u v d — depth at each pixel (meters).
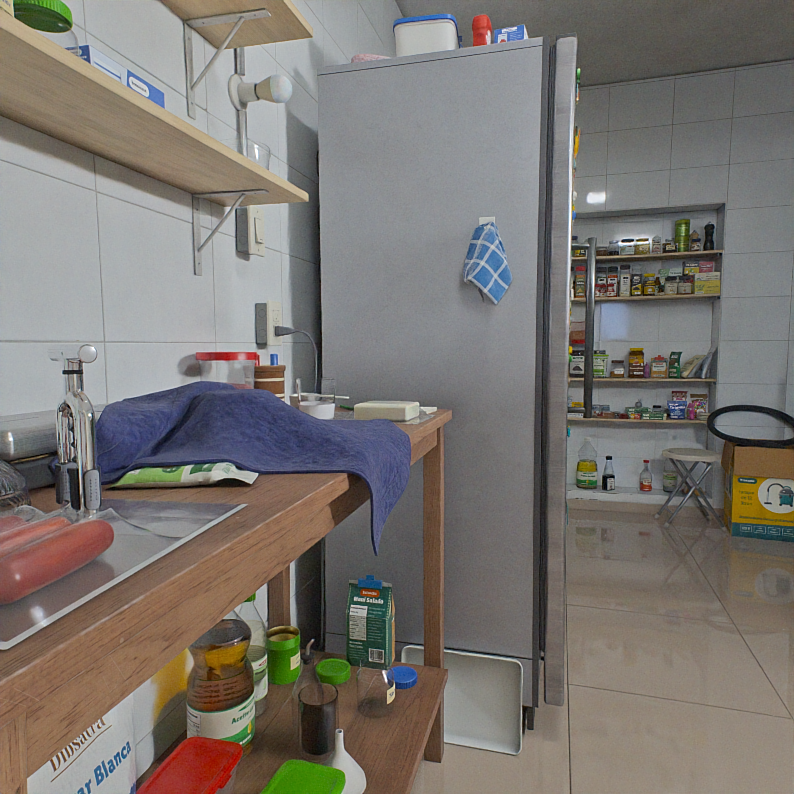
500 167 1.574
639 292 3.799
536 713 1.796
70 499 0.574
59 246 0.975
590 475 3.976
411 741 1.279
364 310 1.701
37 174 0.935
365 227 1.681
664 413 3.802
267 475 0.779
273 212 1.676
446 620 1.713
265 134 1.626
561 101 1.524
